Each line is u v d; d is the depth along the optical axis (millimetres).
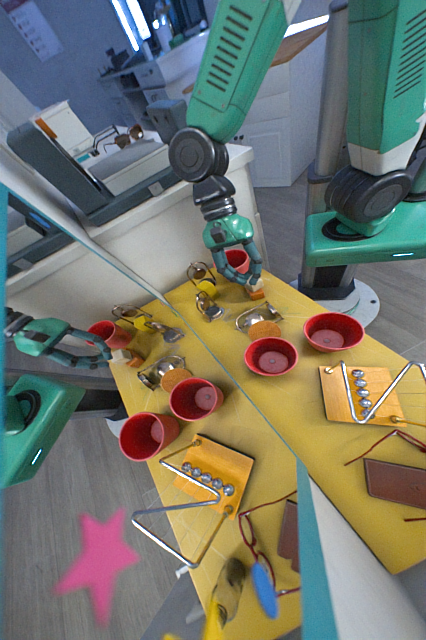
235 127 280
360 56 258
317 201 571
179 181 515
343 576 191
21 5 2767
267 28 201
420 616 272
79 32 3111
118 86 2706
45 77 3292
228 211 339
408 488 335
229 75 227
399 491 336
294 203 1627
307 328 458
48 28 2976
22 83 3245
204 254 708
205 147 276
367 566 261
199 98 247
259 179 1825
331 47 328
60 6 2892
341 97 373
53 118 893
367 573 243
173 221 561
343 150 448
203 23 1773
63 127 926
